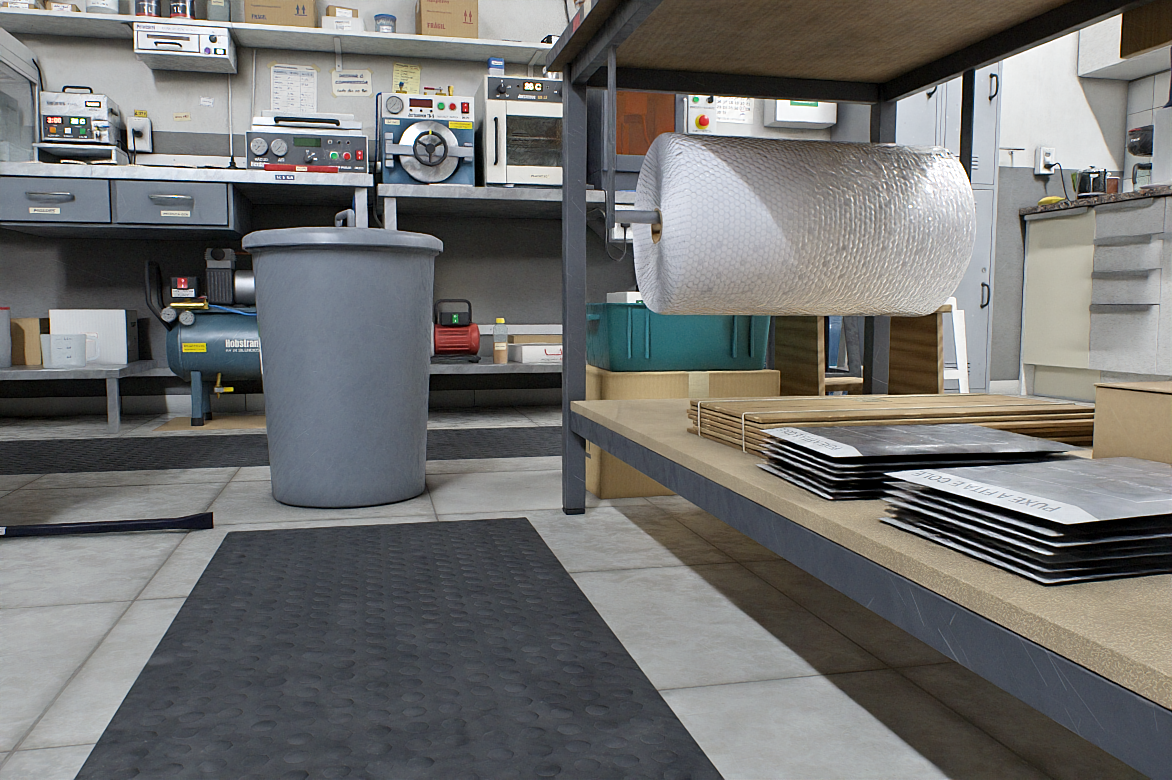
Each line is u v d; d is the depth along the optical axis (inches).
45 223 113.01
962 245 59.42
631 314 78.31
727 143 58.03
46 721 35.81
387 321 73.10
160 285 129.01
